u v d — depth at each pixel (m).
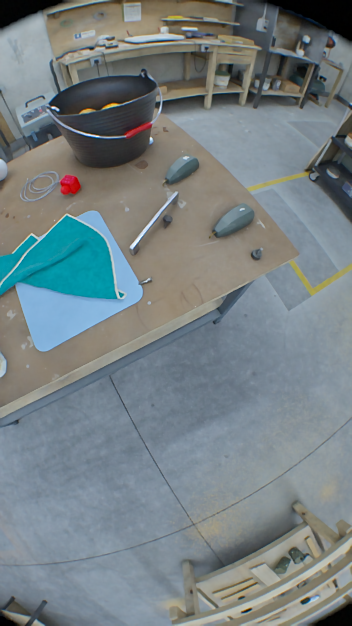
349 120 1.093
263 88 1.783
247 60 1.343
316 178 1.582
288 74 1.922
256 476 1.102
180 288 0.527
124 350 1.082
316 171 1.517
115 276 0.531
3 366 0.473
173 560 0.961
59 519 1.030
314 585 0.425
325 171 1.504
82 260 0.544
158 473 1.121
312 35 0.855
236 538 0.996
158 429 1.185
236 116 1.914
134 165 0.636
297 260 1.434
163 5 0.731
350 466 1.075
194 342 1.302
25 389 0.471
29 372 0.481
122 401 1.235
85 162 0.616
